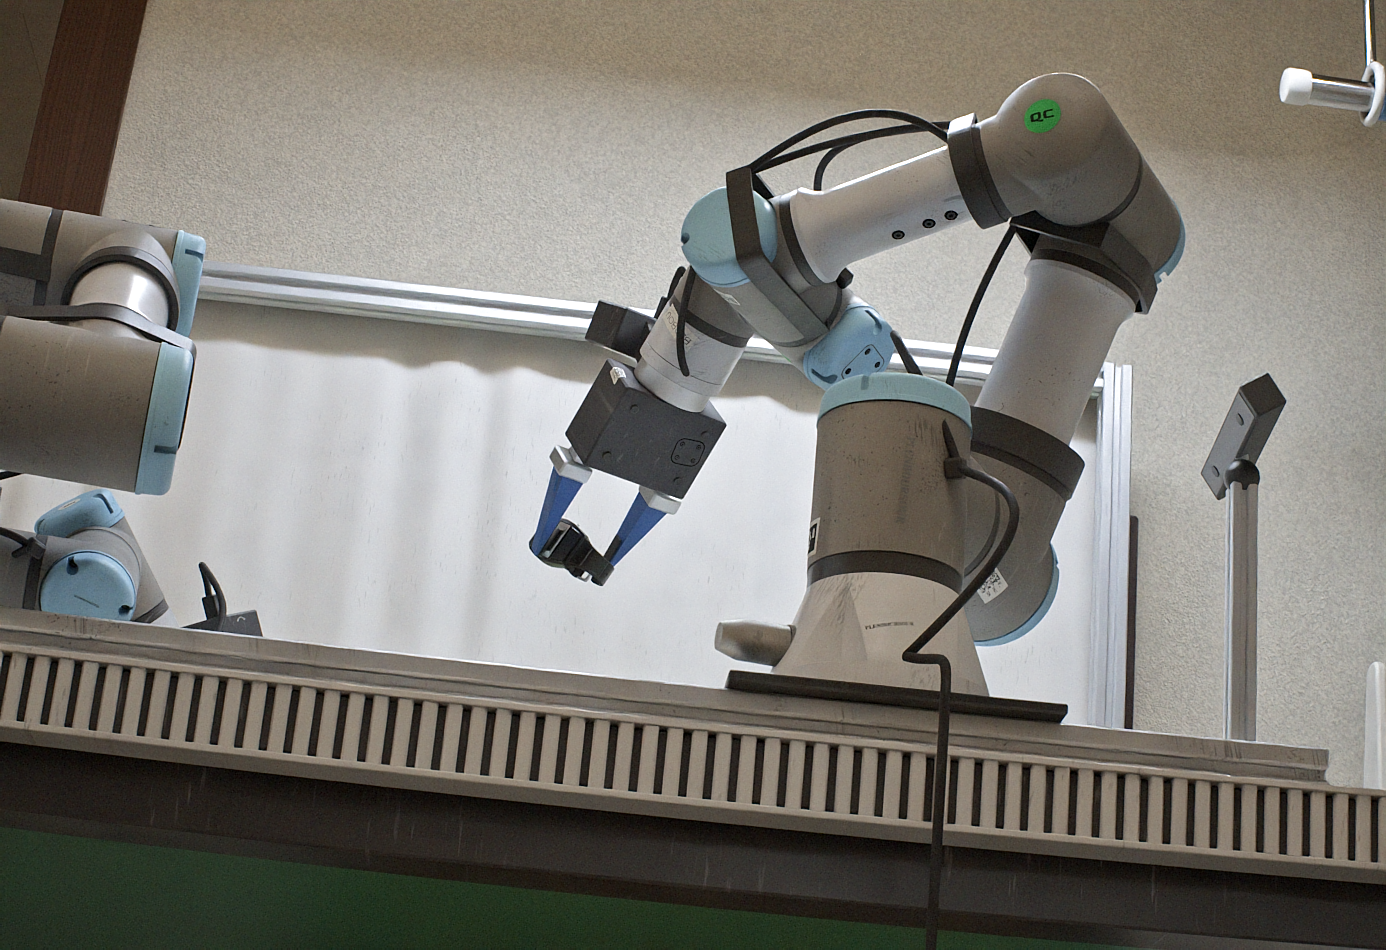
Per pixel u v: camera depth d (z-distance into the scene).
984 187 1.530
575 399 2.509
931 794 1.285
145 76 2.695
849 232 1.570
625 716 1.282
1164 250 1.610
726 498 2.483
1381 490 2.651
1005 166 1.524
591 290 2.649
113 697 1.262
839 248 1.577
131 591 1.661
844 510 1.428
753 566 2.454
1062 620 2.464
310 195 2.660
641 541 2.456
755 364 2.536
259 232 2.637
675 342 1.742
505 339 2.526
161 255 1.653
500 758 1.269
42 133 2.651
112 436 1.429
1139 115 2.797
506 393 2.500
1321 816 1.295
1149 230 1.586
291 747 1.264
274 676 1.273
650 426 1.763
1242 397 1.841
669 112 2.739
